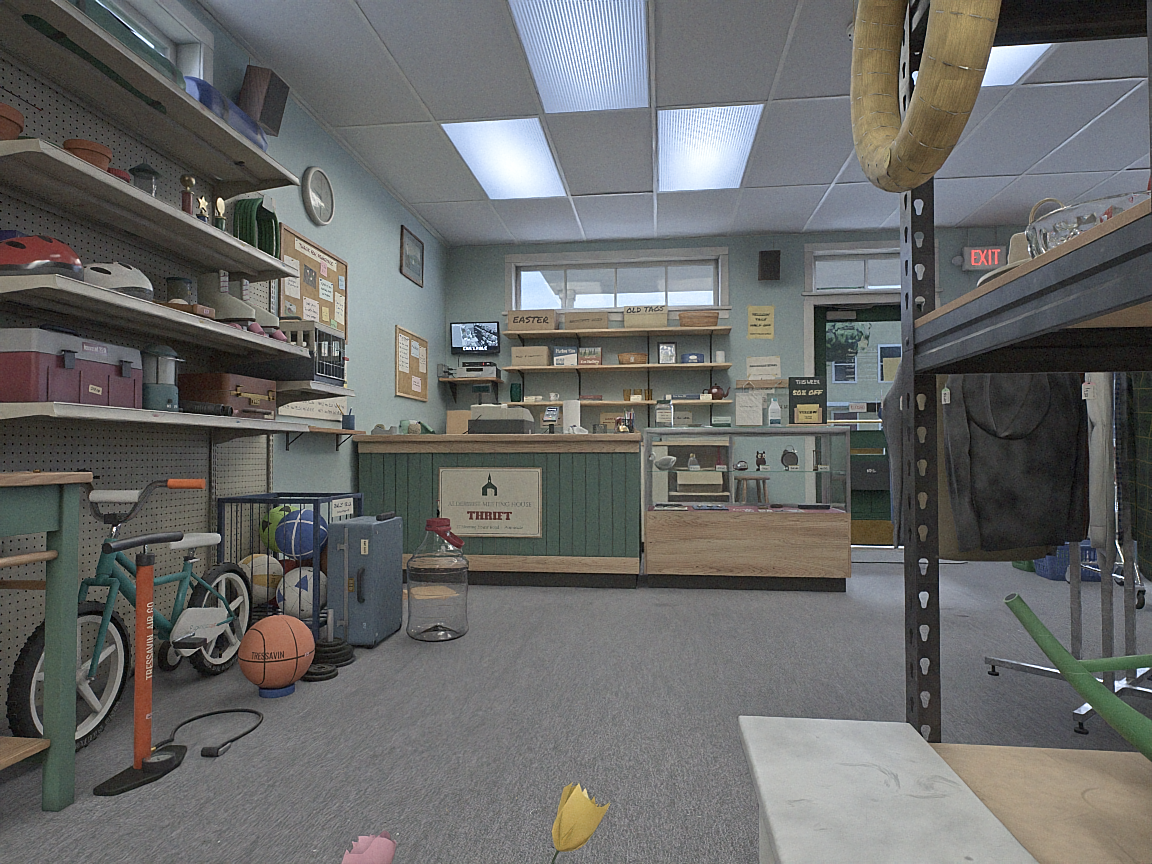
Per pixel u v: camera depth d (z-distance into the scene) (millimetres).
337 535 2866
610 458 4147
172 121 2375
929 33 579
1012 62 3314
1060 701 2252
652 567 4130
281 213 3539
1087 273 466
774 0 2866
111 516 2008
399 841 1442
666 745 1915
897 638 3022
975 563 5084
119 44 1924
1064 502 2152
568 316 5845
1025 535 2090
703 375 5977
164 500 2624
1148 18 402
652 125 3943
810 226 5718
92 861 1372
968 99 590
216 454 2914
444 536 3020
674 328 5719
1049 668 2598
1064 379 2170
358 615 2847
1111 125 3960
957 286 5740
